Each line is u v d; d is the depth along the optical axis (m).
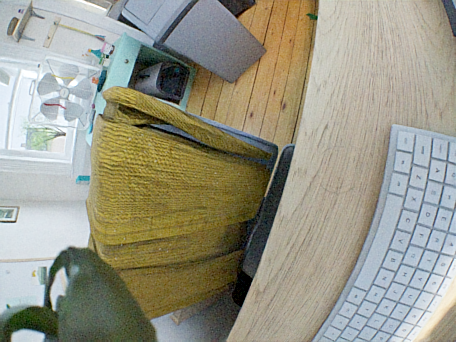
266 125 1.075
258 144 0.437
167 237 0.280
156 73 1.257
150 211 0.237
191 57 0.922
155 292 0.280
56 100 0.932
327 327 0.161
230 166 0.313
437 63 0.105
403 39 0.129
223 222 0.357
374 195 0.161
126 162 0.188
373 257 0.143
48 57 0.797
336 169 0.190
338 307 0.159
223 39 0.887
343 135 0.186
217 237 0.363
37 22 0.636
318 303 0.184
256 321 0.234
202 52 0.919
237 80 1.227
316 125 0.206
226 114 1.271
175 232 0.278
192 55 0.912
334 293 0.174
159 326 0.587
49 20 0.712
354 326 0.137
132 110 0.187
